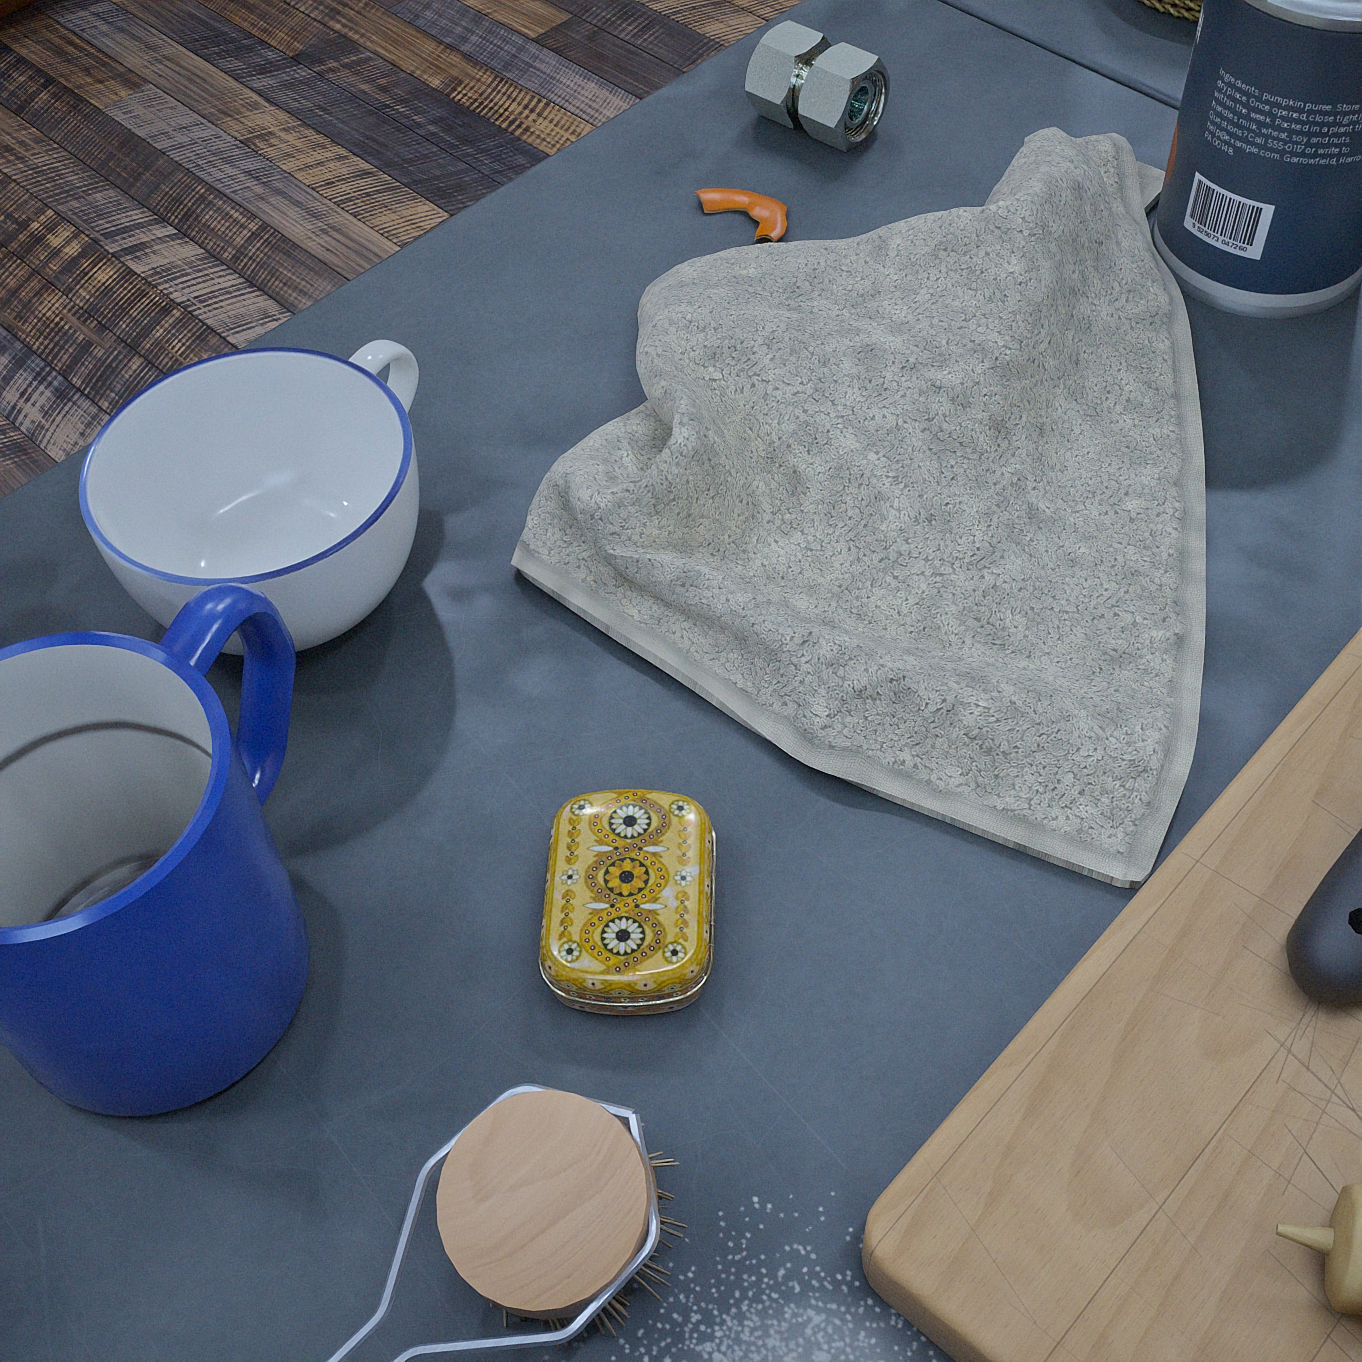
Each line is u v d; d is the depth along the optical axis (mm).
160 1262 396
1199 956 411
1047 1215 373
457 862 461
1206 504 531
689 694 493
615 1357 380
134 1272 395
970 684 465
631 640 498
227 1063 410
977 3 710
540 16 2385
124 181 2185
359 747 486
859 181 638
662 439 538
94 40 2394
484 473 551
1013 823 457
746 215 628
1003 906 446
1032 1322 359
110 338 1996
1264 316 583
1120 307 569
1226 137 542
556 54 2325
